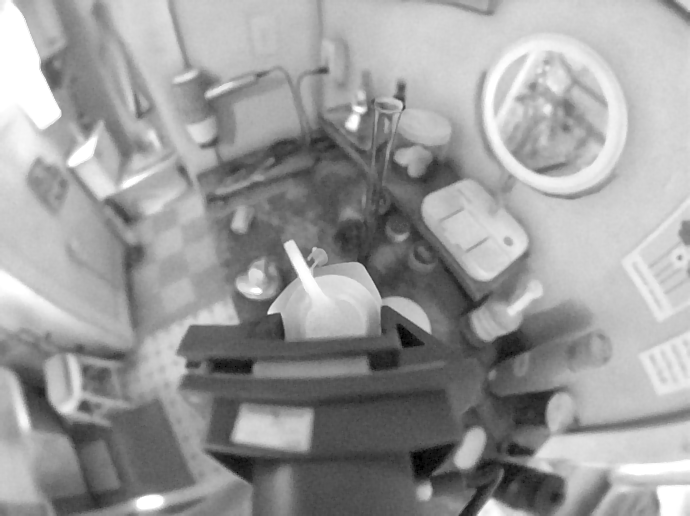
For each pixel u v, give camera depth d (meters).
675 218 0.128
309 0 0.489
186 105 0.488
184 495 0.673
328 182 0.697
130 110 1.337
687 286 0.123
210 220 0.630
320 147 0.759
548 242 0.318
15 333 0.528
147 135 1.715
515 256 0.320
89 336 0.904
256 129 0.747
